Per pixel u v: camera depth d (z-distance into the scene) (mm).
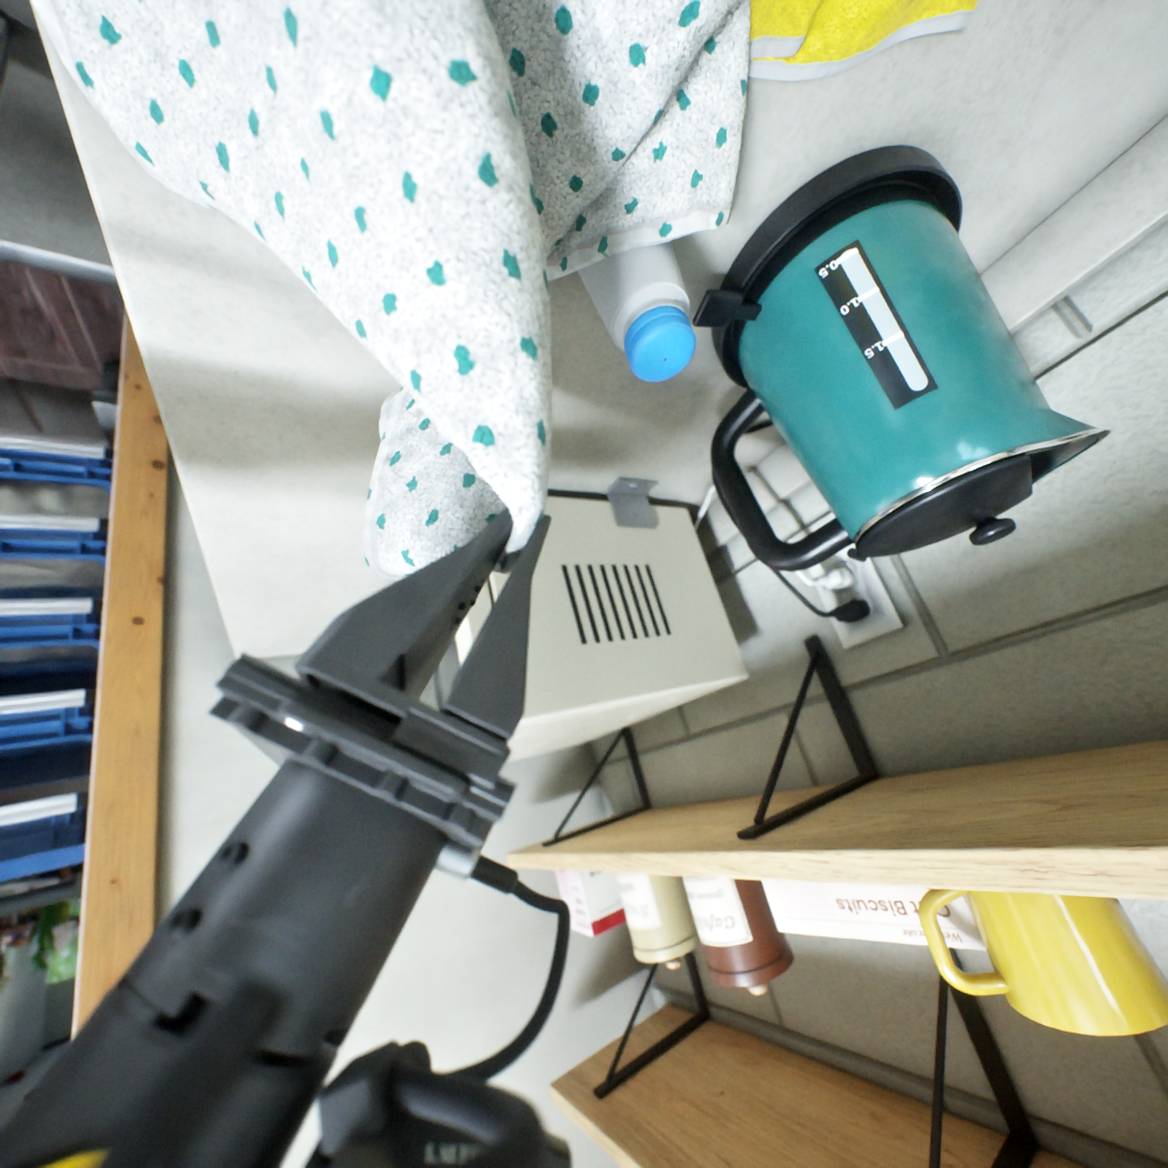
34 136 795
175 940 111
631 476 569
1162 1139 364
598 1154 752
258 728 124
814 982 607
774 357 340
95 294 1020
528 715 417
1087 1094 398
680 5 191
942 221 302
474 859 153
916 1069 510
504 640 143
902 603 499
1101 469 374
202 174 189
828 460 323
